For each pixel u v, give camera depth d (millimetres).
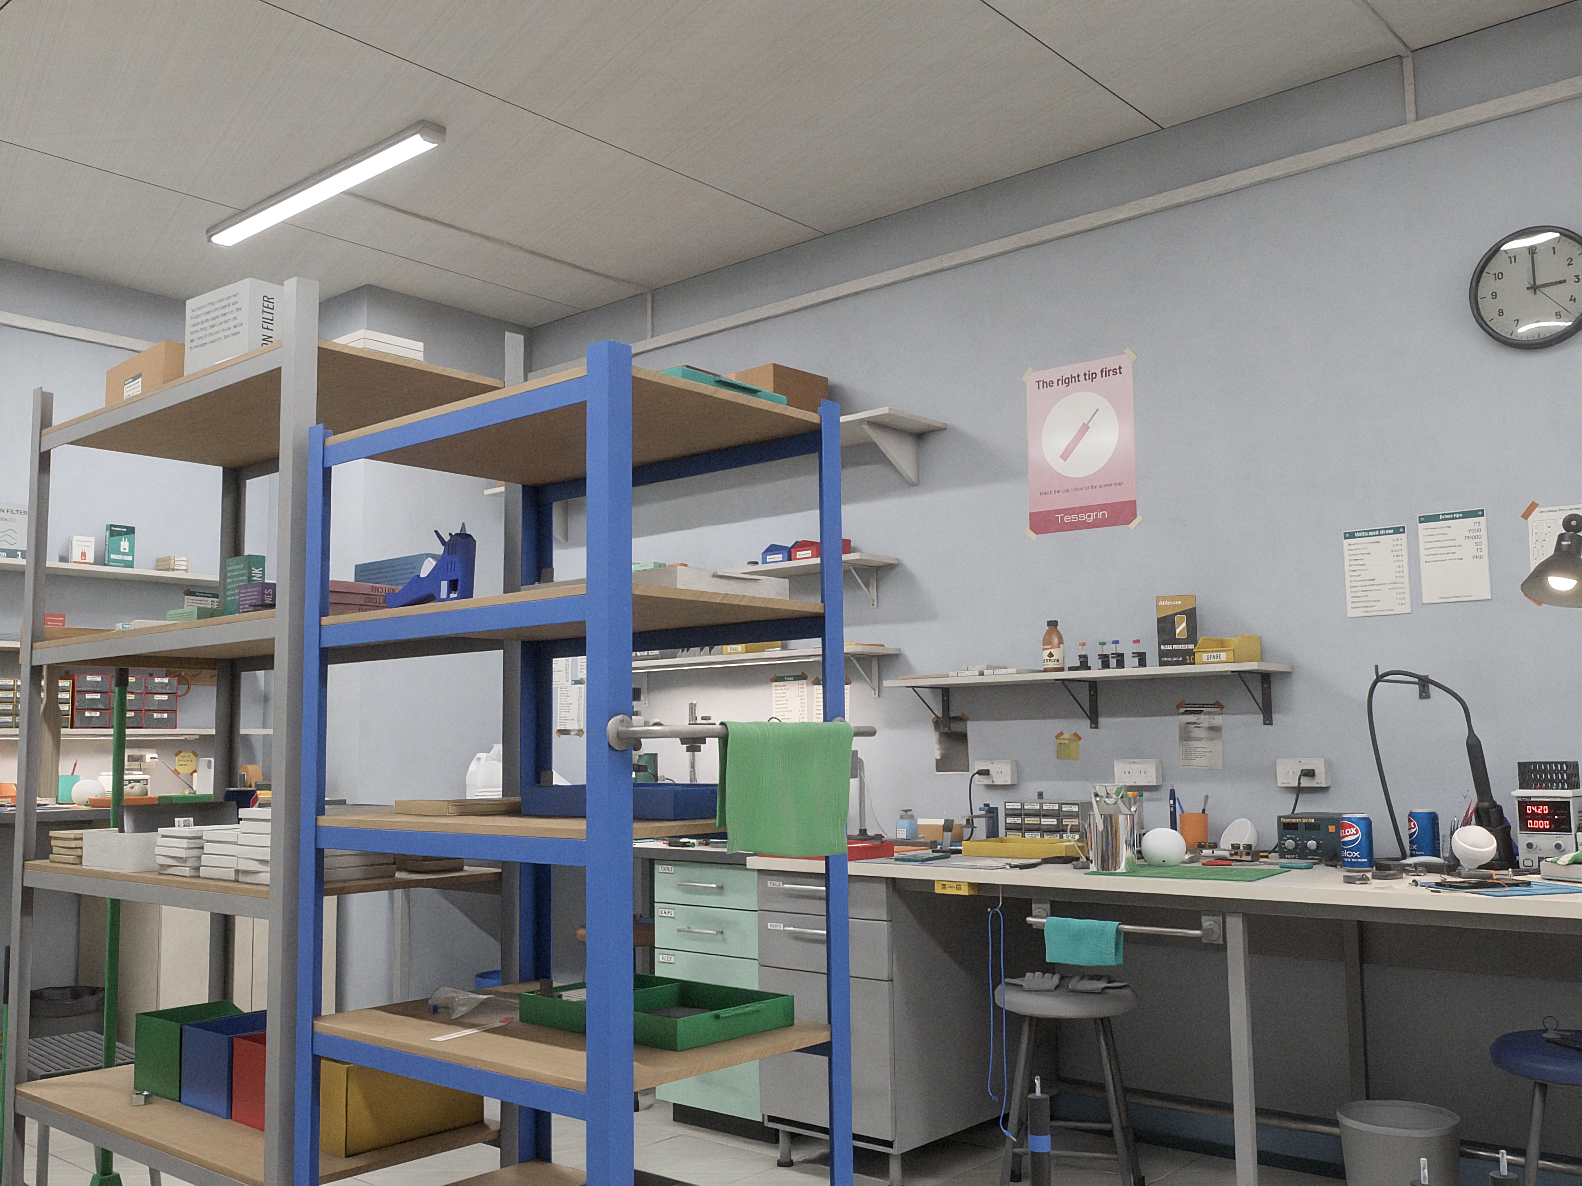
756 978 3793
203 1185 1960
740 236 4703
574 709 5365
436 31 3328
